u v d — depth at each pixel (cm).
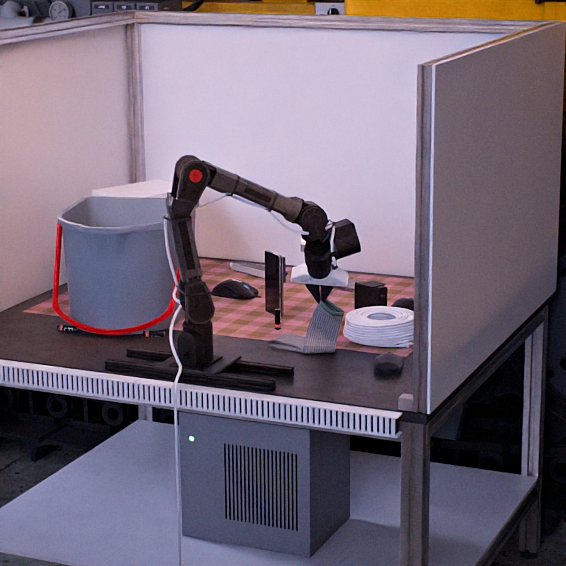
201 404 315.4
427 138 285.0
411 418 299.8
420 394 298.5
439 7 391.0
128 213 377.2
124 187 396.4
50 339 350.6
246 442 349.5
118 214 377.6
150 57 420.6
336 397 308.5
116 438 427.8
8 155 371.1
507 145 332.7
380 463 407.2
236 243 423.2
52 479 398.3
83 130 402.3
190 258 316.4
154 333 351.0
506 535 371.2
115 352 340.2
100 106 409.2
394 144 397.5
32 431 479.4
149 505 380.8
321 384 316.7
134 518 373.0
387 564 346.2
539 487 399.0
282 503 349.4
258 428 347.4
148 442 424.4
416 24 385.2
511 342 358.1
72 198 400.3
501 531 365.9
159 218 375.9
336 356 335.7
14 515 375.5
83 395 331.6
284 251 417.7
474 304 320.1
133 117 424.0
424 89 283.7
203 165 310.6
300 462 345.0
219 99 415.0
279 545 352.4
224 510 356.3
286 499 348.7
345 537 360.8
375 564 346.2
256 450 348.9
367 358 334.0
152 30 418.4
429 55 388.1
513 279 348.1
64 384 328.0
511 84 331.2
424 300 292.8
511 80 330.9
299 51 402.3
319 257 322.4
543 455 421.1
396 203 401.1
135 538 361.4
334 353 337.9
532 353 390.6
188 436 355.5
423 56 388.8
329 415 303.7
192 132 420.7
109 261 347.4
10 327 360.6
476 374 328.8
